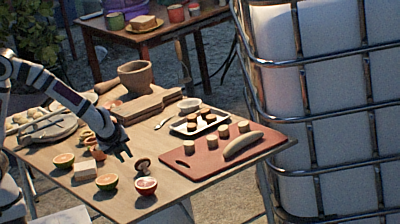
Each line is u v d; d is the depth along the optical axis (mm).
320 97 2795
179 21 4186
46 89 2068
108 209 2481
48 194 4287
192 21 4208
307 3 2717
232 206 3822
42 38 5213
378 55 2750
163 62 5986
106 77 5890
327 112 2785
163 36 4159
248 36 2970
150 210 2428
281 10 2724
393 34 2725
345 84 2782
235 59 5763
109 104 3289
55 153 2951
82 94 3441
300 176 2874
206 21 4292
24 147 3055
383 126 2849
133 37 4088
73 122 3097
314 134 2846
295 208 2989
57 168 2827
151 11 4497
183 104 3122
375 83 2787
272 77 2803
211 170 2575
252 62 2807
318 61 2710
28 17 5014
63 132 3040
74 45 6809
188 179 2571
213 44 6166
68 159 2790
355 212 2972
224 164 2598
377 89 2796
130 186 2598
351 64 2756
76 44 6826
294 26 2671
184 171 2602
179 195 2483
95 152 2797
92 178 2703
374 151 2865
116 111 3122
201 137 2824
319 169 2864
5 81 2079
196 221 3752
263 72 2846
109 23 4252
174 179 2589
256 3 2658
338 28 2708
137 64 3383
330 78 2770
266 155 2642
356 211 2971
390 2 2699
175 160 2689
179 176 2602
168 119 3061
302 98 2777
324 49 2730
